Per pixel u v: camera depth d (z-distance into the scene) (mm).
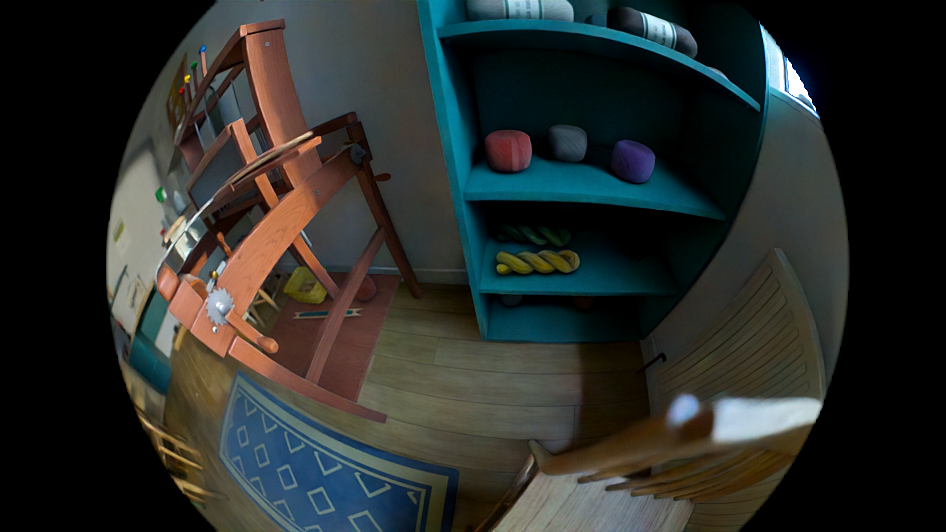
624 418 595
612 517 158
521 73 436
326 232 984
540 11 187
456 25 194
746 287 229
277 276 1277
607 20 191
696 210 328
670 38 137
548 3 173
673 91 344
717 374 269
